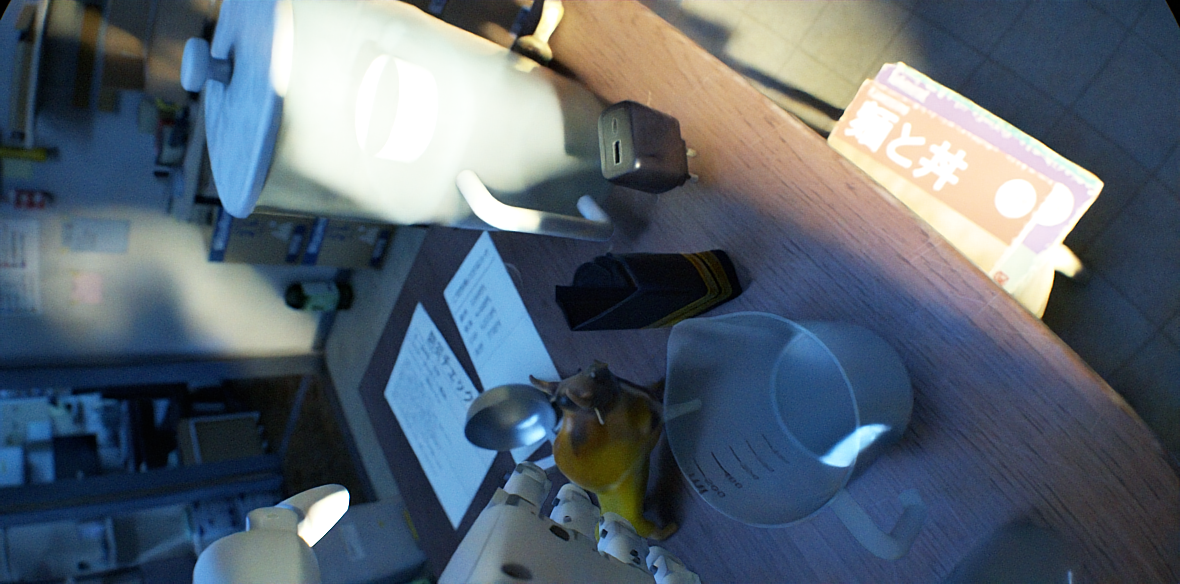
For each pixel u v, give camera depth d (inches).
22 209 59.45
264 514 5.21
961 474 10.78
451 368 23.68
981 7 32.09
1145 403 26.72
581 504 7.91
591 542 6.44
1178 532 7.97
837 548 12.57
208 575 3.90
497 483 21.62
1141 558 8.42
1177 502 8.04
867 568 12.07
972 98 32.86
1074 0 28.27
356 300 95.26
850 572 12.34
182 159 54.48
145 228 71.20
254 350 97.49
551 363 19.31
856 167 12.33
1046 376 9.74
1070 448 9.42
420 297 25.60
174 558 61.78
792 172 13.30
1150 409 26.52
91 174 62.27
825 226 12.76
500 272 21.29
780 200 13.52
